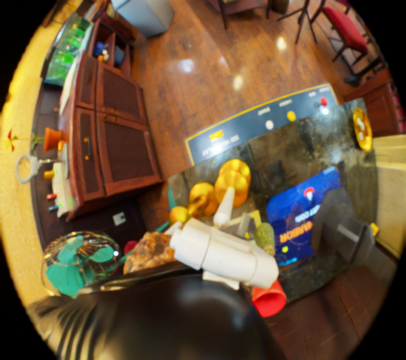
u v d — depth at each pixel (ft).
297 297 1.034
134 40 3.654
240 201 0.633
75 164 1.237
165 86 3.463
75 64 1.194
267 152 1.056
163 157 3.673
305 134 0.925
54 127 1.509
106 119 2.015
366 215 0.654
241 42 2.682
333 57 1.690
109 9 1.760
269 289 0.845
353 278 0.564
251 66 2.728
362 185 0.686
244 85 2.859
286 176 1.023
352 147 0.721
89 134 1.578
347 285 0.581
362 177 0.681
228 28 2.702
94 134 1.696
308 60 2.132
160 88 3.516
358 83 1.301
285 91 2.558
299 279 1.026
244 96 2.898
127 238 3.253
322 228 0.875
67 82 1.292
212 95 3.120
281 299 0.842
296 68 2.332
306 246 1.094
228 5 2.078
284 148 1.006
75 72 1.171
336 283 0.761
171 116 3.491
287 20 2.015
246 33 2.582
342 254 0.556
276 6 1.801
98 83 1.804
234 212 1.189
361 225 0.421
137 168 2.715
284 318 0.930
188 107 3.330
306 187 1.068
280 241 1.193
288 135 0.981
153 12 2.236
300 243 1.116
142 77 3.683
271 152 1.046
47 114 1.235
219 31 2.795
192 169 1.263
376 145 0.765
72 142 1.206
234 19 2.582
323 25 1.421
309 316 0.716
